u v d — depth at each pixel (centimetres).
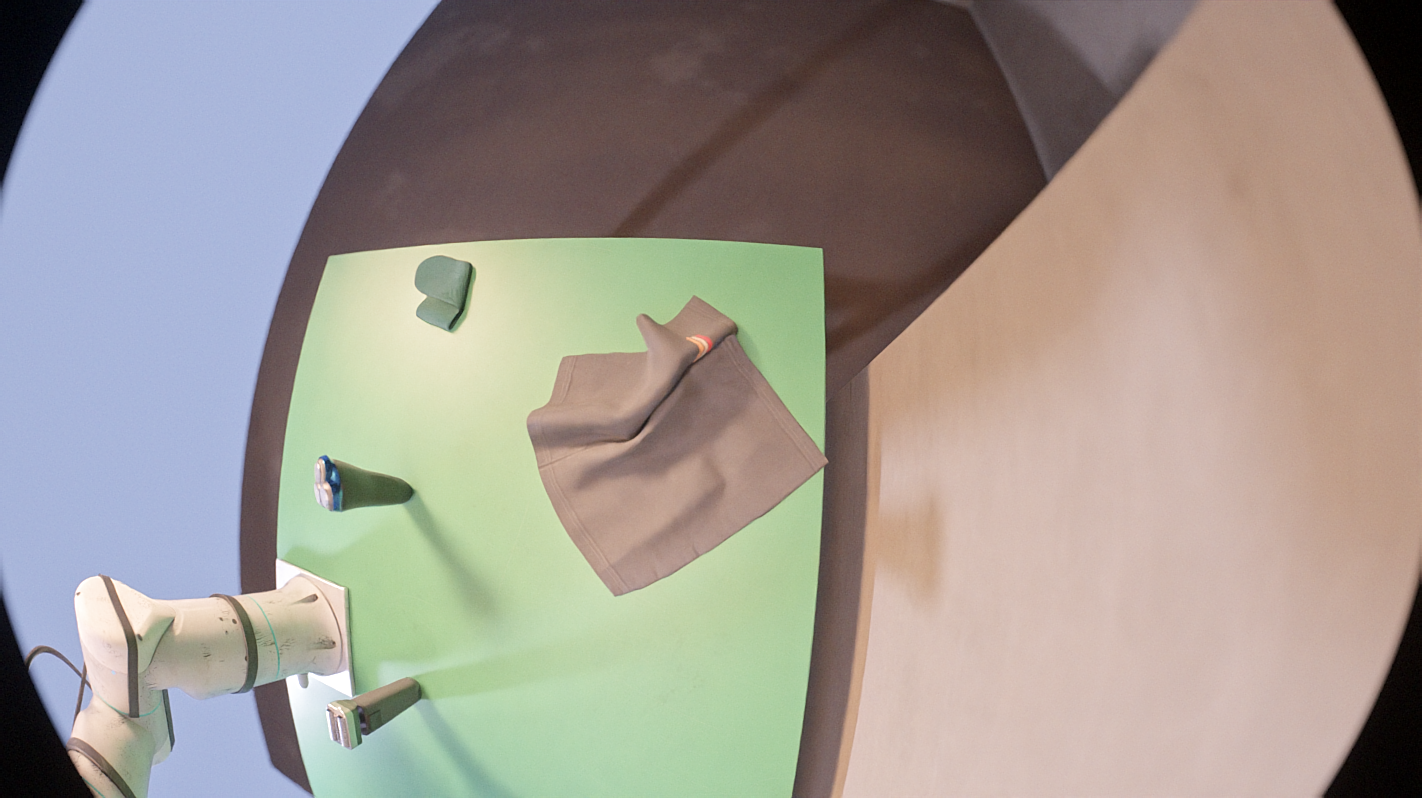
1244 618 6.5
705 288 56.7
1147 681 10.4
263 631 32.5
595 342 55.3
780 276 57.0
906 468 44.3
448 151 151.5
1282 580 5.1
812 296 56.3
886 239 137.8
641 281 57.1
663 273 57.3
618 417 47.7
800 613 47.8
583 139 149.4
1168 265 12.6
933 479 37.8
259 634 31.6
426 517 50.5
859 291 133.6
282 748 93.1
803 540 49.7
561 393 53.7
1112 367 16.9
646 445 49.9
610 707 45.2
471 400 53.9
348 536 49.7
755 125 149.4
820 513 50.3
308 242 145.3
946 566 32.9
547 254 58.4
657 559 49.1
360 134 159.3
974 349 32.0
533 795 41.6
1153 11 57.0
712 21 166.6
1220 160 8.2
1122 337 16.2
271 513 118.7
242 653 27.4
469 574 48.9
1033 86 139.6
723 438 51.7
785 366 54.3
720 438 51.8
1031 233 23.9
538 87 158.0
